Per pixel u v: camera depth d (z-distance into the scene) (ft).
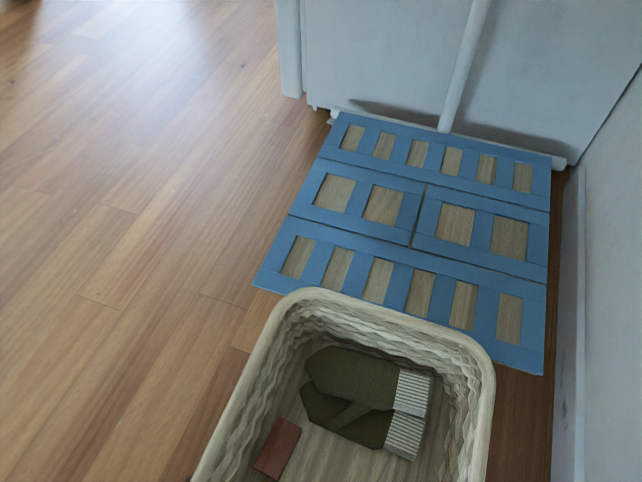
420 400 1.647
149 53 3.882
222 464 1.407
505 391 2.118
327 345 1.880
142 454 1.942
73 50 3.904
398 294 2.002
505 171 2.483
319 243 2.172
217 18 4.261
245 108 3.422
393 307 1.962
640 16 2.128
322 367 1.721
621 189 2.126
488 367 1.483
